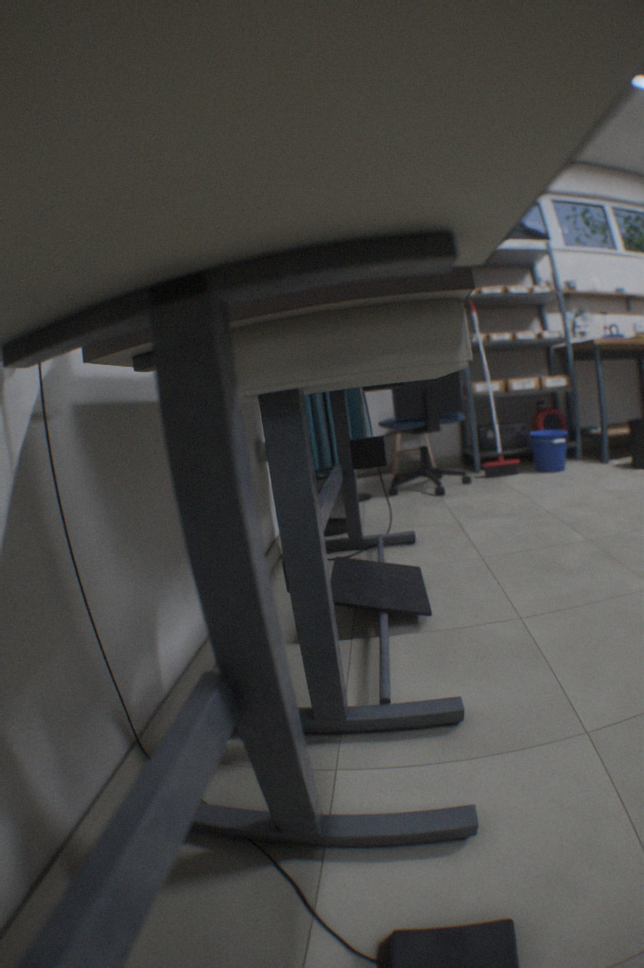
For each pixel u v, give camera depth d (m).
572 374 2.576
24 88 0.062
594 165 2.442
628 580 0.955
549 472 2.473
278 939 0.258
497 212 0.227
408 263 0.279
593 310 2.791
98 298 0.301
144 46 0.066
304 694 0.812
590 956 0.117
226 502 0.330
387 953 0.215
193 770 0.258
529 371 2.998
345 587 1.112
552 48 0.064
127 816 0.183
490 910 0.252
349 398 2.253
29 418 0.485
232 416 0.326
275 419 0.575
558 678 0.678
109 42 0.058
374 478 3.181
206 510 0.333
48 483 0.517
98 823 0.408
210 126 0.121
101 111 0.092
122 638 0.636
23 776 0.330
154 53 0.070
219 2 0.054
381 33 0.073
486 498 2.132
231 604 0.347
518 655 0.796
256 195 0.193
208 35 0.068
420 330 0.506
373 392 3.220
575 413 2.627
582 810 0.357
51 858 0.295
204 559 0.342
